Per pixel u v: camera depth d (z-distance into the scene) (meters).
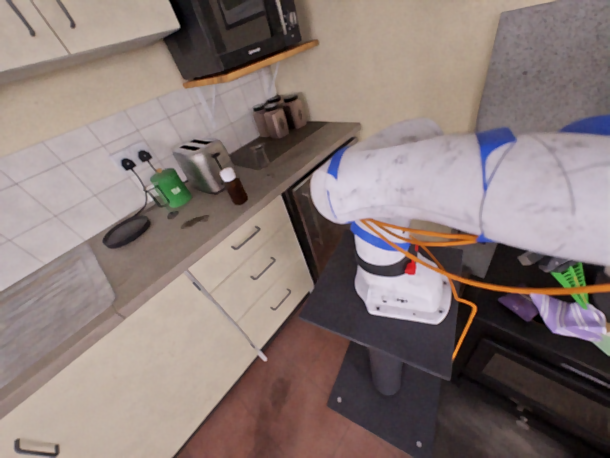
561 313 0.618
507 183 0.204
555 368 0.608
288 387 1.235
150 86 1.044
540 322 0.624
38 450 0.640
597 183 0.165
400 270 0.491
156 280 0.715
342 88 1.235
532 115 0.835
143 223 0.975
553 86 0.761
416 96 1.041
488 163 0.219
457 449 0.929
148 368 0.808
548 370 0.610
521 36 0.739
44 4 0.595
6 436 0.581
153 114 1.068
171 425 0.959
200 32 0.825
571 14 0.658
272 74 1.469
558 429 0.764
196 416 1.050
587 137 0.185
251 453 1.074
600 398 0.561
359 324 0.551
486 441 0.926
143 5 0.728
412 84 1.021
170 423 0.952
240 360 1.161
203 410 1.072
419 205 0.286
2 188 0.814
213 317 0.954
